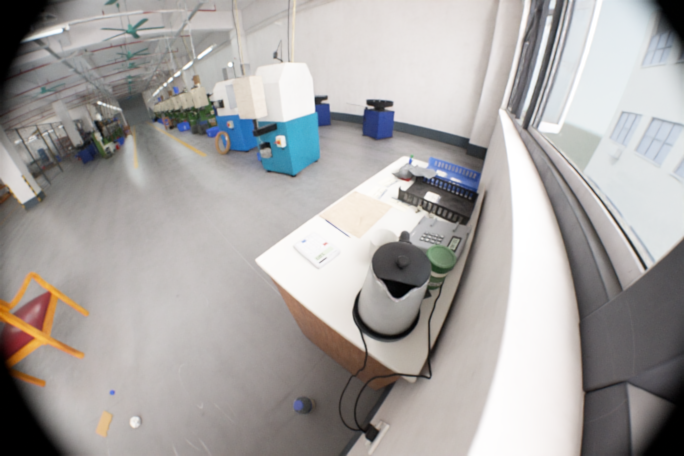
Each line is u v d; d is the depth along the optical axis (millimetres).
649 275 72
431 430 180
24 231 1549
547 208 303
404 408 351
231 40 5884
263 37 5454
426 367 423
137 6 2557
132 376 710
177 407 665
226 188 2505
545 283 177
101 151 5066
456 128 3902
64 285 1034
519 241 234
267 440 638
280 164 2635
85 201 2383
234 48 6048
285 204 2191
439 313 490
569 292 163
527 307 158
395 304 342
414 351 414
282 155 2518
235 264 1511
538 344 127
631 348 64
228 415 700
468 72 3107
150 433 515
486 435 83
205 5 3999
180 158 3708
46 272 1074
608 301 108
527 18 1543
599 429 53
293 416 746
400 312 362
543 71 628
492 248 424
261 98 1778
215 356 937
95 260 1354
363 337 441
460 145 4049
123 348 821
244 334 1074
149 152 4542
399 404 413
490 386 111
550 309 152
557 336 129
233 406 741
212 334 1042
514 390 103
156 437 511
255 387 839
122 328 923
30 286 874
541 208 302
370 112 3902
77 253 1384
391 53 3758
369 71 4319
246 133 3435
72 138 6060
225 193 2399
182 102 5674
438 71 3440
